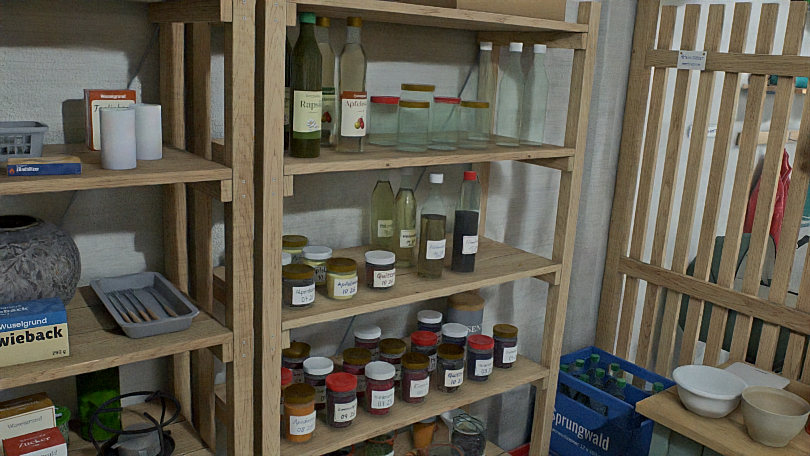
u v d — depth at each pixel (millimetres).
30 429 1295
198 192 1594
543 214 2440
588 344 2689
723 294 2259
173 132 1527
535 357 2611
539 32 1863
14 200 1410
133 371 1650
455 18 1490
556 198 2464
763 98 2126
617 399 2249
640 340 2567
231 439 1398
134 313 1379
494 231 2309
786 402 1764
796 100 3487
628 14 2394
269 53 1246
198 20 1258
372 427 1623
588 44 1773
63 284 1251
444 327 1947
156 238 1610
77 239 1501
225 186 1254
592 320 2671
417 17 1527
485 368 1858
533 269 1840
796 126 3544
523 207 2366
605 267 2628
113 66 1472
